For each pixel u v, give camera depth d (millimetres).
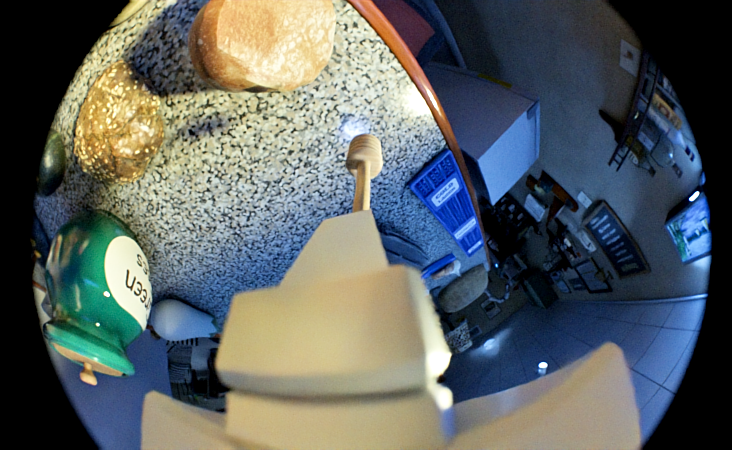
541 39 281
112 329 52
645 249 309
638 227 344
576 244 1188
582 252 1131
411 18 374
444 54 882
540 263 2523
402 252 375
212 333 281
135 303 90
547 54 329
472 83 648
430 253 530
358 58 124
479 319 5697
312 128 165
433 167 262
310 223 262
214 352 2823
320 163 200
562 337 1274
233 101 109
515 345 2327
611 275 745
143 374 264
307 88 132
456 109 695
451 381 2757
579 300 1557
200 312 268
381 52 125
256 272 285
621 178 372
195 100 87
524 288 3299
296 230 260
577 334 1038
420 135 222
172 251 173
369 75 142
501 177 779
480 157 607
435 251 535
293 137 164
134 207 104
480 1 308
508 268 3153
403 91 167
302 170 197
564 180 924
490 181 763
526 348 1864
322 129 170
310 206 240
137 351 293
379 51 123
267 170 177
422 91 169
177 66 54
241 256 245
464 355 4360
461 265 806
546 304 2496
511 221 2038
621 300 641
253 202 196
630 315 436
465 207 410
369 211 58
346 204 265
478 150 614
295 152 177
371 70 138
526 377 1198
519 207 1998
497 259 2800
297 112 146
